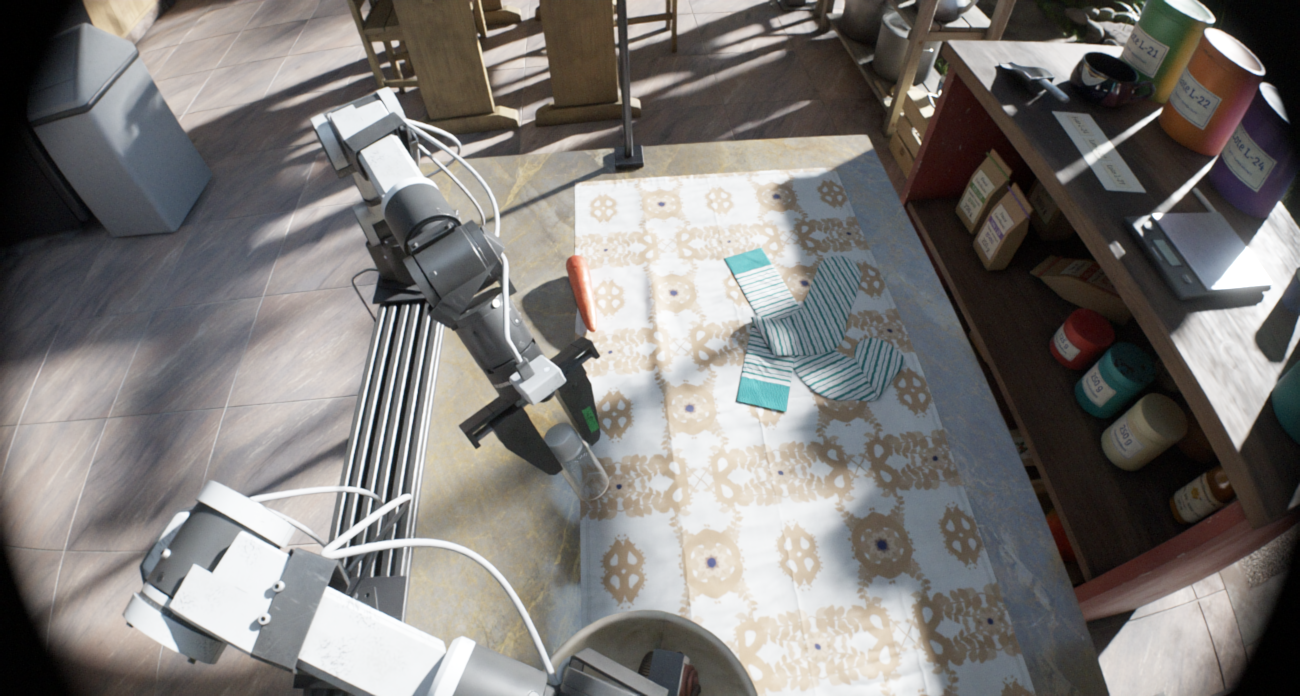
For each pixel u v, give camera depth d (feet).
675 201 3.743
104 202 6.626
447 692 0.966
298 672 0.965
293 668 0.939
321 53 9.787
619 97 8.173
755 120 8.223
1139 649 4.164
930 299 3.247
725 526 2.527
